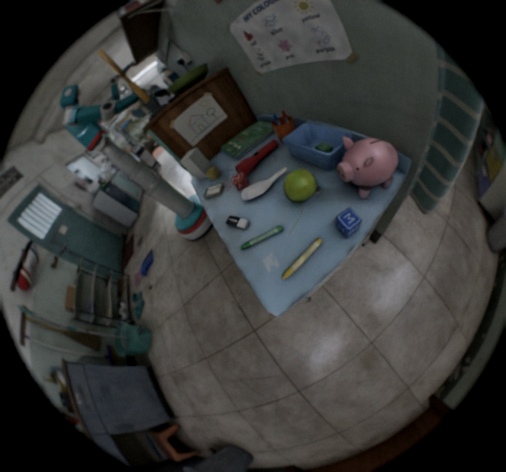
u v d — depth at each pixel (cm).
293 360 51.7
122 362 74.0
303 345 53.5
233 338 67.8
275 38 15.1
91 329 67.3
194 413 47.9
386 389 24.0
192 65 44.3
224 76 39.1
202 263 99.0
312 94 28.0
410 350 28.1
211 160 60.3
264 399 45.1
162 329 90.3
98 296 102.7
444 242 35.9
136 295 122.1
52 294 42.1
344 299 55.0
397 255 50.0
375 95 15.0
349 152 20.2
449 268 30.3
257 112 56.2
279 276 26.8
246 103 53.0
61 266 68.1
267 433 31.1
